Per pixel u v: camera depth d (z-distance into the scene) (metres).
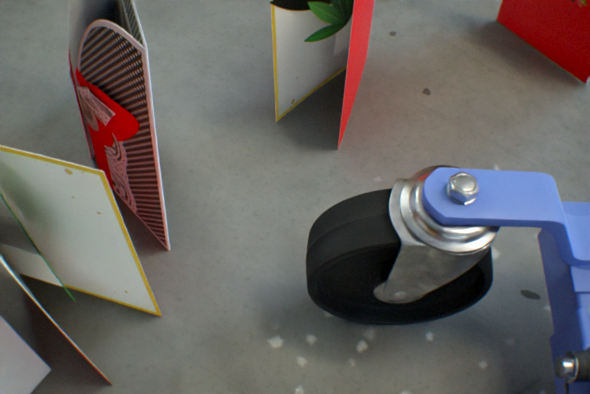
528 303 0.444
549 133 0.544
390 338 0.431
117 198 0.502
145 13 0.643
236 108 0.559
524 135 0.542
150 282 0.457
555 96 0.573
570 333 0.347
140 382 0.411
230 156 0.527
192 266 0.465
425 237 0.326
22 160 0.310
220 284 0.456
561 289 0.373
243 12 0.642
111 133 0.427
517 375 0.411
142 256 0.470
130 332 0.433
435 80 0.582
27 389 0.396
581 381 0.304
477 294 0.389
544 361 0.416
